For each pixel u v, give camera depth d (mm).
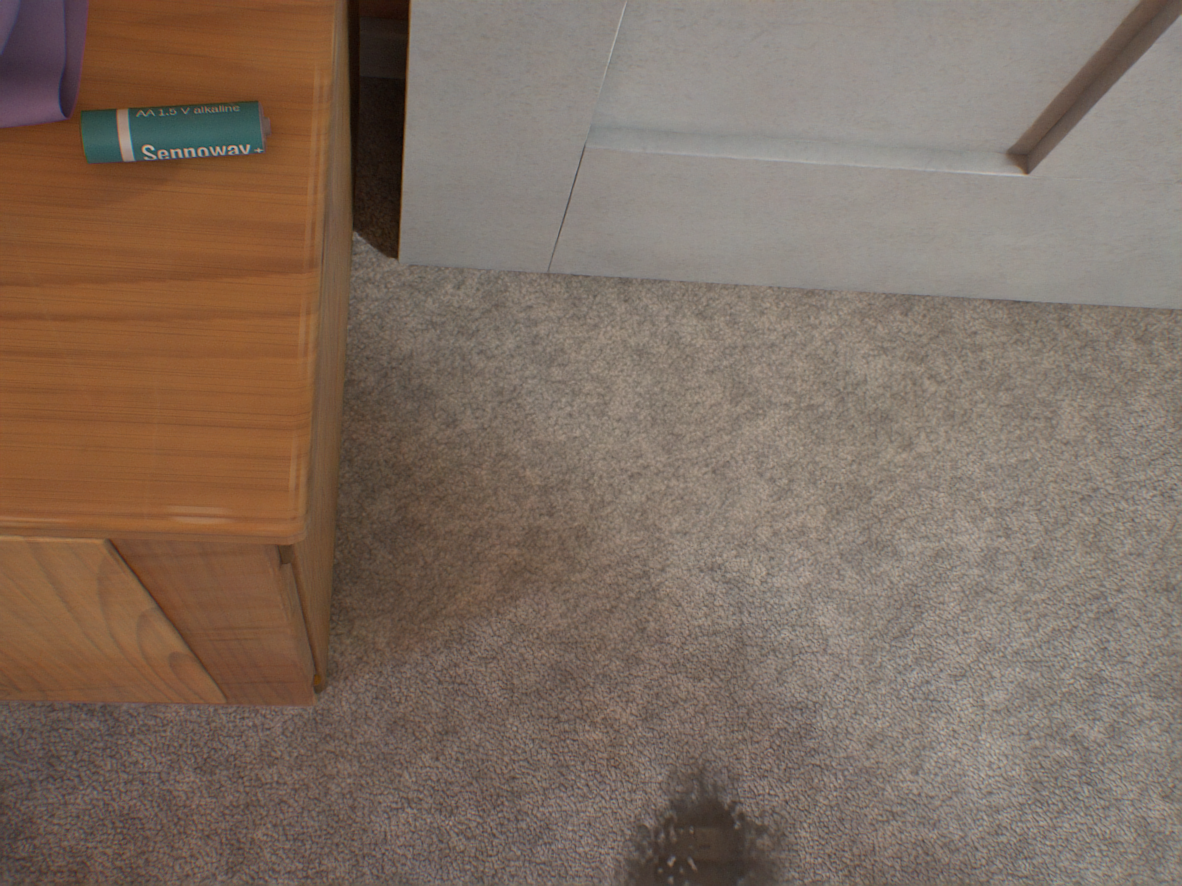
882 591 1289
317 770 1209
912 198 1152
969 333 1345
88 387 507
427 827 1209
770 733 1254
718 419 1303
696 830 1231
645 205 1171
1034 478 1324
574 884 1213
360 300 1290
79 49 529
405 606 1242
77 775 1189
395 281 1296
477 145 1081
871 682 1272
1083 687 1291
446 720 1227
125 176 523
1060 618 1301
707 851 1228
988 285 1314
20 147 521
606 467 1284
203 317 516
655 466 1289
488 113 1037
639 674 1252
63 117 516
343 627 1233
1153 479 1336
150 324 513
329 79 540
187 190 524
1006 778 1268
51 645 826
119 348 510
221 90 533
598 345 1305
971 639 1289
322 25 542
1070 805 1270
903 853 1246
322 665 1122
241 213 524
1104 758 1281
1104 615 1306
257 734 1209
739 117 1070
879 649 1278
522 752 1229
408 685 1229
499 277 1307
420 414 1276
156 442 505
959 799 1260
